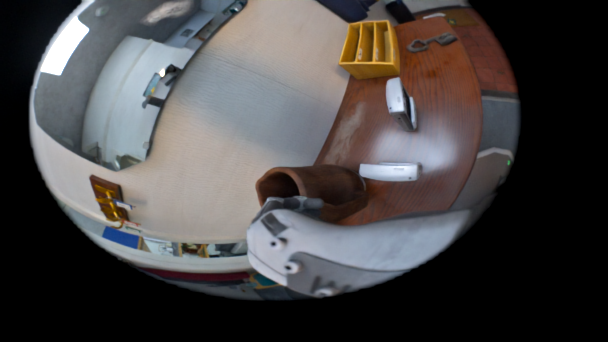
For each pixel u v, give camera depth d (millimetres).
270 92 265
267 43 247
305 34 285
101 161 118
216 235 239
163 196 185
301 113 305
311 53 299
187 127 206
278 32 253
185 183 208
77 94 85
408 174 82
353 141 274
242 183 262
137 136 156
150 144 172
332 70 336
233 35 214
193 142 212
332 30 326
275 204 68
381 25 250
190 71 195
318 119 331
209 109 219
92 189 89
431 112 151
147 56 145
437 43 135
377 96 264
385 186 167
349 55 301
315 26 296
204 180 225
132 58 133
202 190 224
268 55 252
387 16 621
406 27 206
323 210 98
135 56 135
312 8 286
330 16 320
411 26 190
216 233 240
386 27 248
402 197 129
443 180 89
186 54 176
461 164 75
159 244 938
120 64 125
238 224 268
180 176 204
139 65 142
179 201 201
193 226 211
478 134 64
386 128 221
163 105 184
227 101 231
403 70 218
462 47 79
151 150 179
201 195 223
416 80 188
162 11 128
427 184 109
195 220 215
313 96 315
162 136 187
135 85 146
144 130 162
